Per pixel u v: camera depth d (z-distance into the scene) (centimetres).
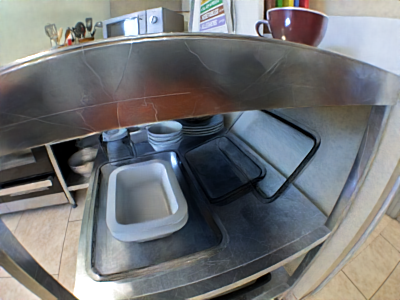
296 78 13.8
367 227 41.9
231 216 46.3
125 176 50.1
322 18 19.4
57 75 8.3
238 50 11.3
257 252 37.0
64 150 121.3
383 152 28.7
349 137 36.6
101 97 9.9
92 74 9.1
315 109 44.9
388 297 53.3
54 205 115.9
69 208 114.9
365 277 66.6
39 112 8.7
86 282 29.4
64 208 114.4
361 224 35.2
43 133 9.4
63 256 82.3
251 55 11.7
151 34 9.2
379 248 78.6
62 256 82.2
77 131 10.2
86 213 45.9
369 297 57.1
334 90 16.0
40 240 88.3
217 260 35.8
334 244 43.7
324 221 42.4
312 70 13.9
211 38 10.4
